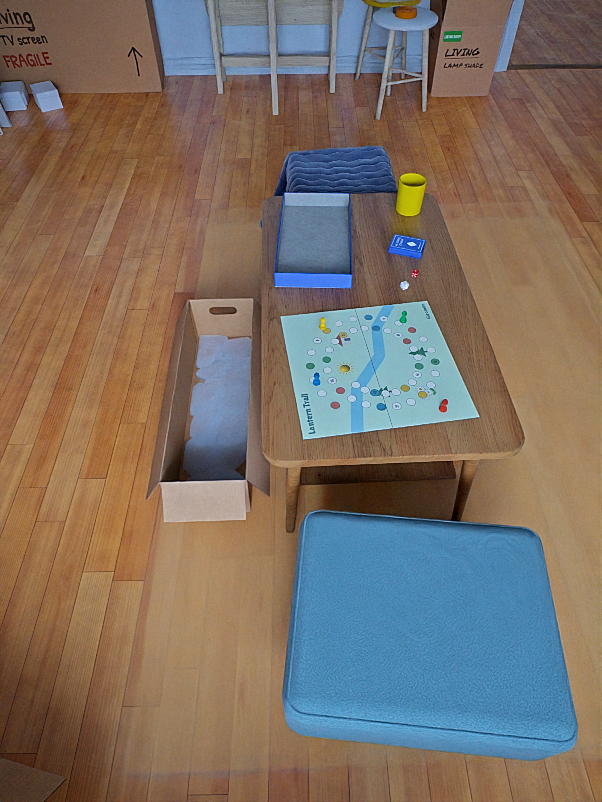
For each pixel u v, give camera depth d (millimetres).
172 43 3296
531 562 1045
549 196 2490
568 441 1627
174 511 1362
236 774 1111
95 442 1638
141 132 2927
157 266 2182
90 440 1643
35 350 1887
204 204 2470
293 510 1363
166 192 2538
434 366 1237
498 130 2909
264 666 1239
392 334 1305
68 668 1240
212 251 2243
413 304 1373
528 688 907
